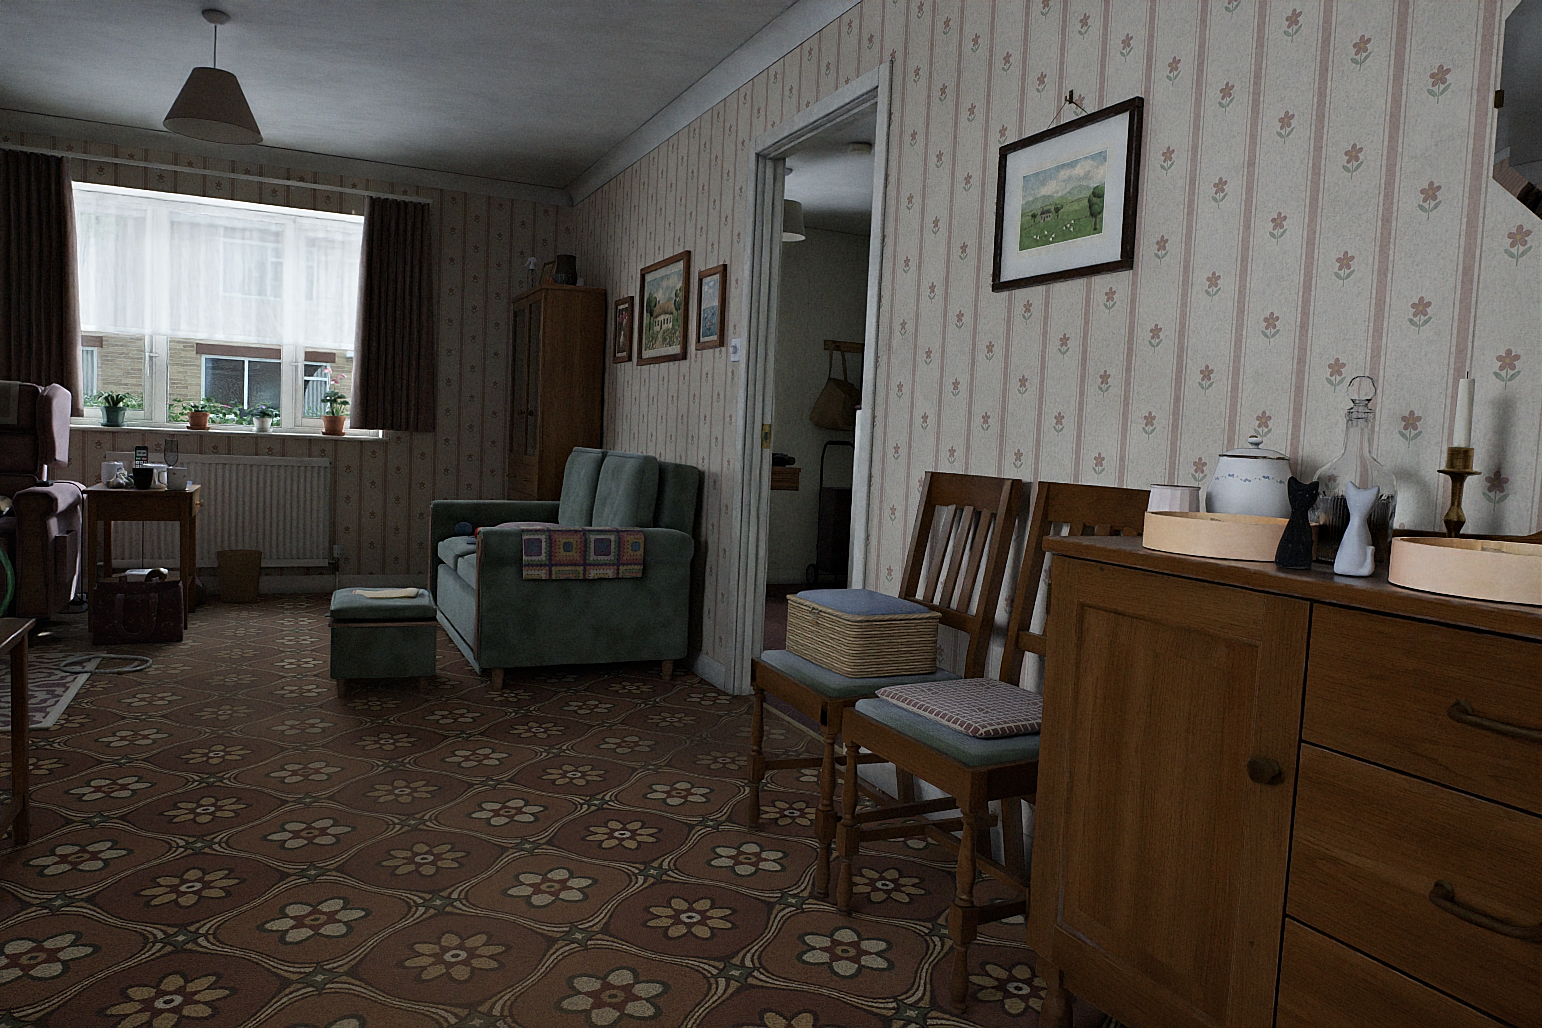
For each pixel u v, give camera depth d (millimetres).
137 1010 1652
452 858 2303
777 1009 1755
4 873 2109
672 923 2048
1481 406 1470
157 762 2830
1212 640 1348
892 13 2929
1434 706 1077
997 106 2491
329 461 5645
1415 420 1558
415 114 4709
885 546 2929
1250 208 1831
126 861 2198
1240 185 1851
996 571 2330
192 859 2226
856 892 2230
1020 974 1910
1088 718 1546
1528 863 991
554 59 3926
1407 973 1105
